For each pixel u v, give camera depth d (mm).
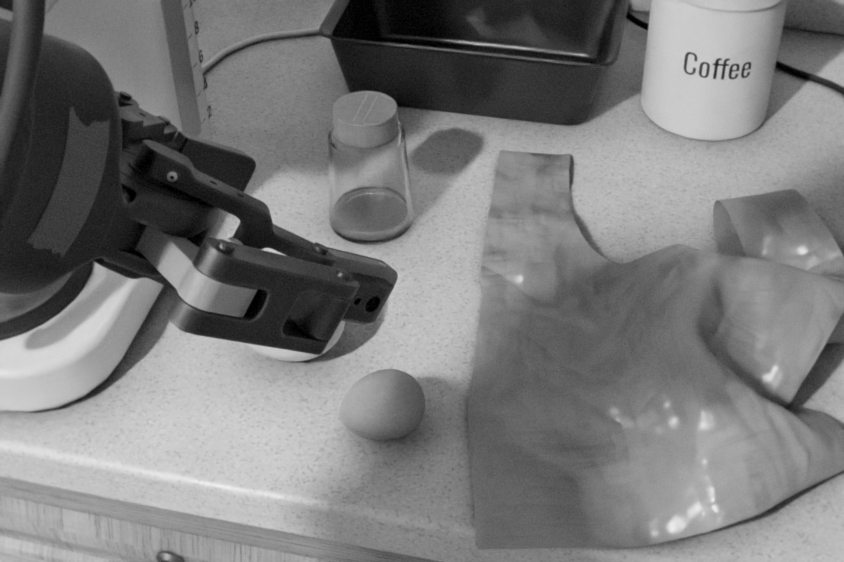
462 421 745
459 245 871
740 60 912
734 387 677
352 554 778
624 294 808
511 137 972
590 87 948
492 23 1061
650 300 772
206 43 1093
